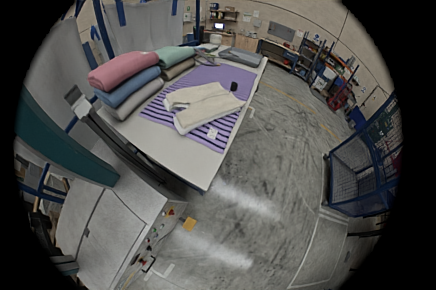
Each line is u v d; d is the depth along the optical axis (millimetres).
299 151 1420
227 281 612
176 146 376
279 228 915
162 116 435
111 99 321
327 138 1611
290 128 1635
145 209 350
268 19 2055
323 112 2080
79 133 569
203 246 847
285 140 1505
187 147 376
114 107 350
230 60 791
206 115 397
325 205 912
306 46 1945
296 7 1064
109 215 309
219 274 668
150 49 919
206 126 417
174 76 595
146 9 466
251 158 1345
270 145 1448
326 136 1636
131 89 380
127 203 350
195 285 577
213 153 369
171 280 589
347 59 1173
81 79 408
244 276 636
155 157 353
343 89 1764
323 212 923
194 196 1110
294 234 847
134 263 256
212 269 704
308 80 2990
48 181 450
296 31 1871
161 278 586
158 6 519
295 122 1722
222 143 384
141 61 341
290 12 1371
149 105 469
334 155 1100
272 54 3192
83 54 304
